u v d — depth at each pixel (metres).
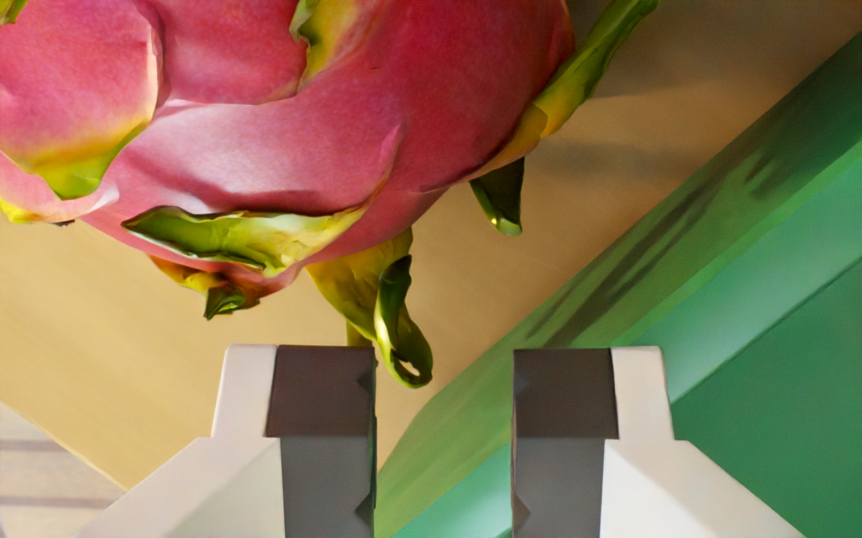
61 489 1.580
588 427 0.193
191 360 0.330
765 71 0.276
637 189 0.291
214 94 0.203
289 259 0.226
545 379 0.199
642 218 0.286
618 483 0.191
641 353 0.202
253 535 0.192
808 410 0.299
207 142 0.211
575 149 0.291
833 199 0.198
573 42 0.246
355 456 0.193
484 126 0.233
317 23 0.200
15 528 1.616
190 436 0.339
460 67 0.222
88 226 0.321
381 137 0.219
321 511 0.197
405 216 0.244
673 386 0.215
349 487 0.195
